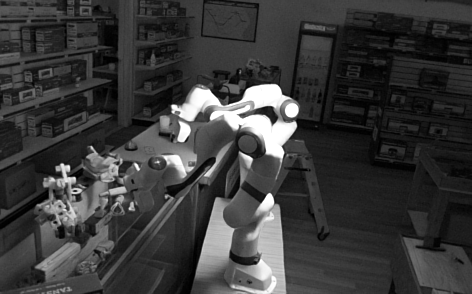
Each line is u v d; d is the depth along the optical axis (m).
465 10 6.529
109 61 7.919
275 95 2.082
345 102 7.085
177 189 1.610
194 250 2.559
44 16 3.561
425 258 1.968
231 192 3.561
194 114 2.024
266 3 7.101
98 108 4.754
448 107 5.232
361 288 3.001
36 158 4.006
